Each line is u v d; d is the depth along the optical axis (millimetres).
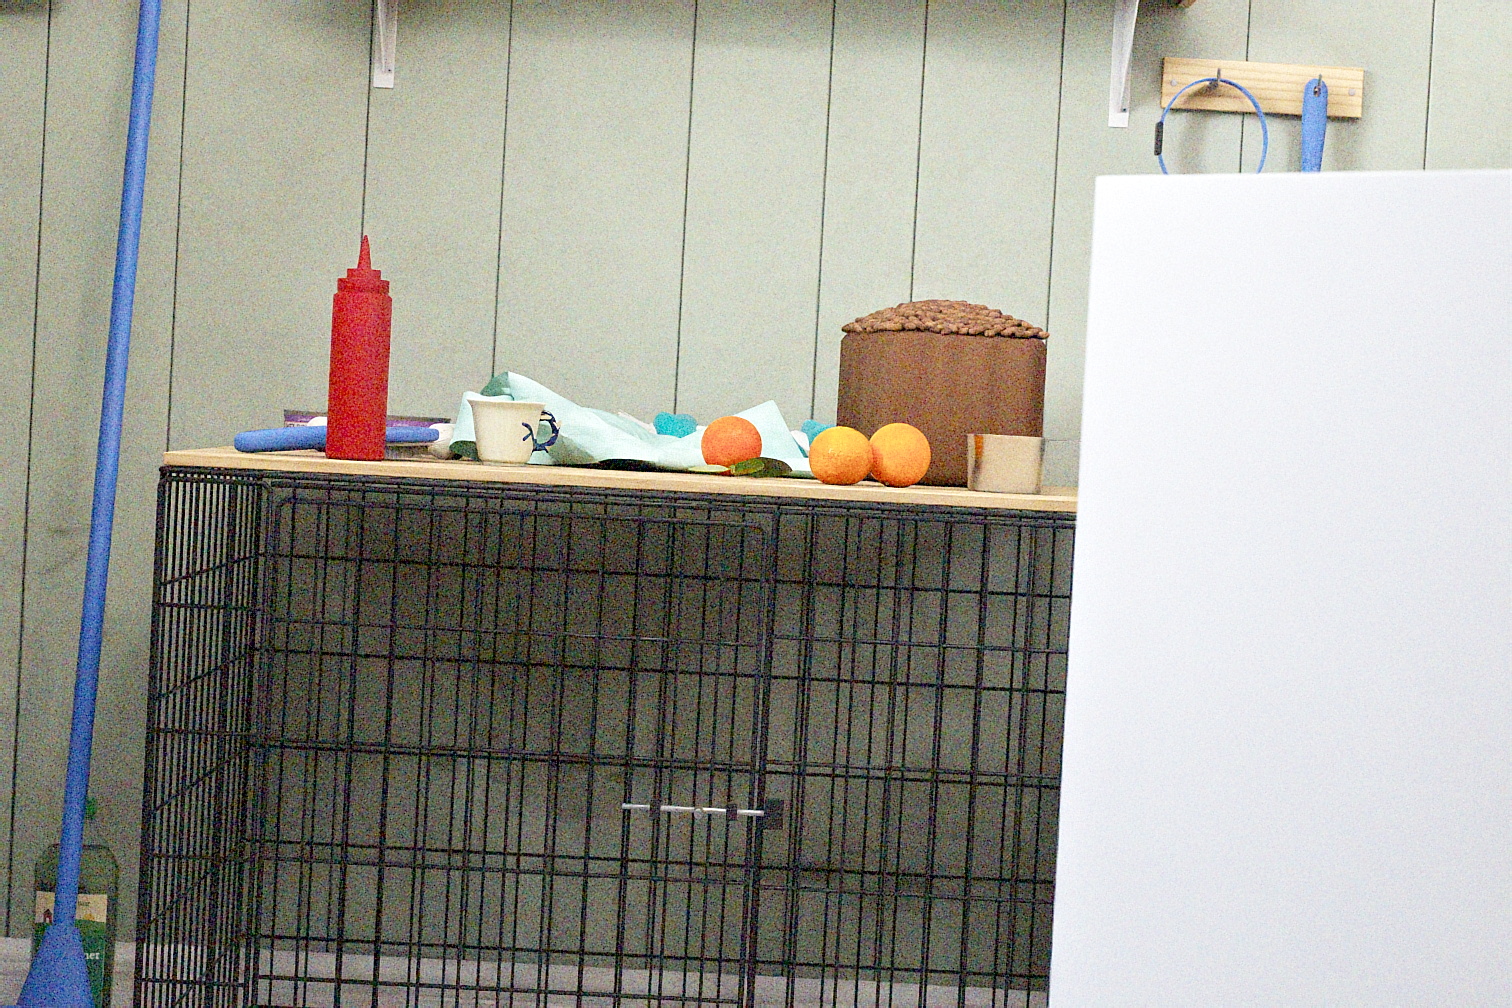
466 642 3496
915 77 3477
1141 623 1686
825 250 3483
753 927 2885
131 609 3493
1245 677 1638
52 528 3490
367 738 3499
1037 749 3502
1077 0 3475
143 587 3492
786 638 2881
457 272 3482
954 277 3485
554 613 3495
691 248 3482
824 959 3484
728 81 3477
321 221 3480
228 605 2875
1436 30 3478
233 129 3476
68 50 3473
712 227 3482
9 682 3495
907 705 3475
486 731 3499
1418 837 1563
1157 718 1677
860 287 3485
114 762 3498
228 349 3484
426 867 2887
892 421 3129
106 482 3302
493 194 3480
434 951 3507
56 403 3485
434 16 3473
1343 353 1598
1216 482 1653
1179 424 1670
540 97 3477
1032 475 3002
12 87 3474
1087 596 1712
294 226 3480
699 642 2881
